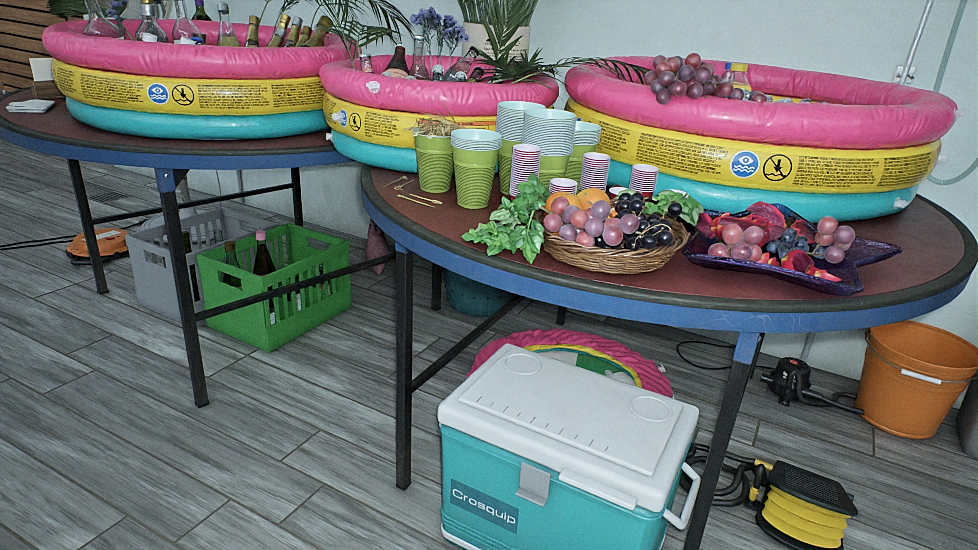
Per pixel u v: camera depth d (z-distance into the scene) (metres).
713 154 1.194
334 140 1.492
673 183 1.271
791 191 1.206
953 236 1.234
